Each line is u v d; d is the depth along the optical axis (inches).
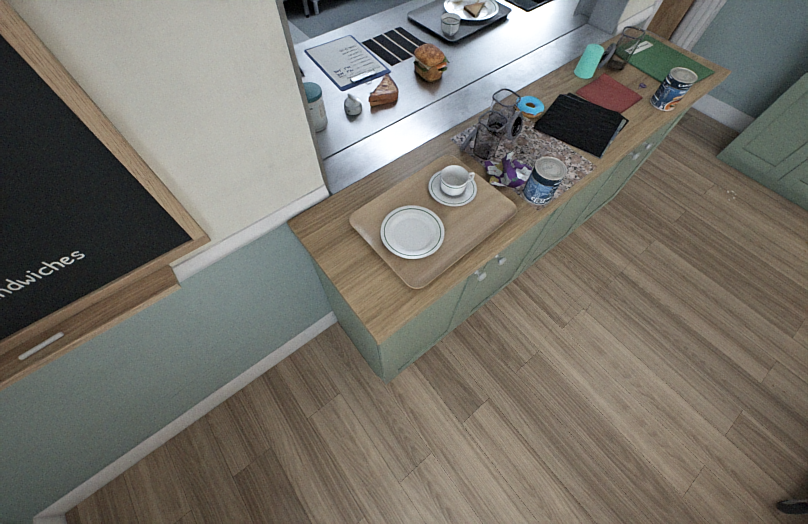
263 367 64.01
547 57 56.92
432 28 61.02
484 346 68.83
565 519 54.90
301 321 62.11
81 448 46.53
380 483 57.12
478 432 61.06
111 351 37.63
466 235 38.77
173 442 59.87
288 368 66.35
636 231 83.29
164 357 44.24
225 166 30.78
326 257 37.35
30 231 24.05
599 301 73.95
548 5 65.89
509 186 41.49
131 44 20.98
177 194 29.73
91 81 21.00
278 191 36.87
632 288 75.58
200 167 29.34
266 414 62.24
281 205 38.61
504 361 67.37
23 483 43.85
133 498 55.81
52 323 29.67
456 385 65.03
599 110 49.97
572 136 47.09
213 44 23.70
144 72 22.35
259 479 57.26
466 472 58.00
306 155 35.86
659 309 73.14
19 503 46.28
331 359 67.28
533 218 40.24
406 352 54.00
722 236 82.76
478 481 57.37
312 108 44.20
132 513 54.82
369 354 54.60
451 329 64.80
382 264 36.97
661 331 70.70
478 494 56.47
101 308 30.87
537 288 75.38
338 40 58.79
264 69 27.05
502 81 53.50
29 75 18.77
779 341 69.85
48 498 49.90
